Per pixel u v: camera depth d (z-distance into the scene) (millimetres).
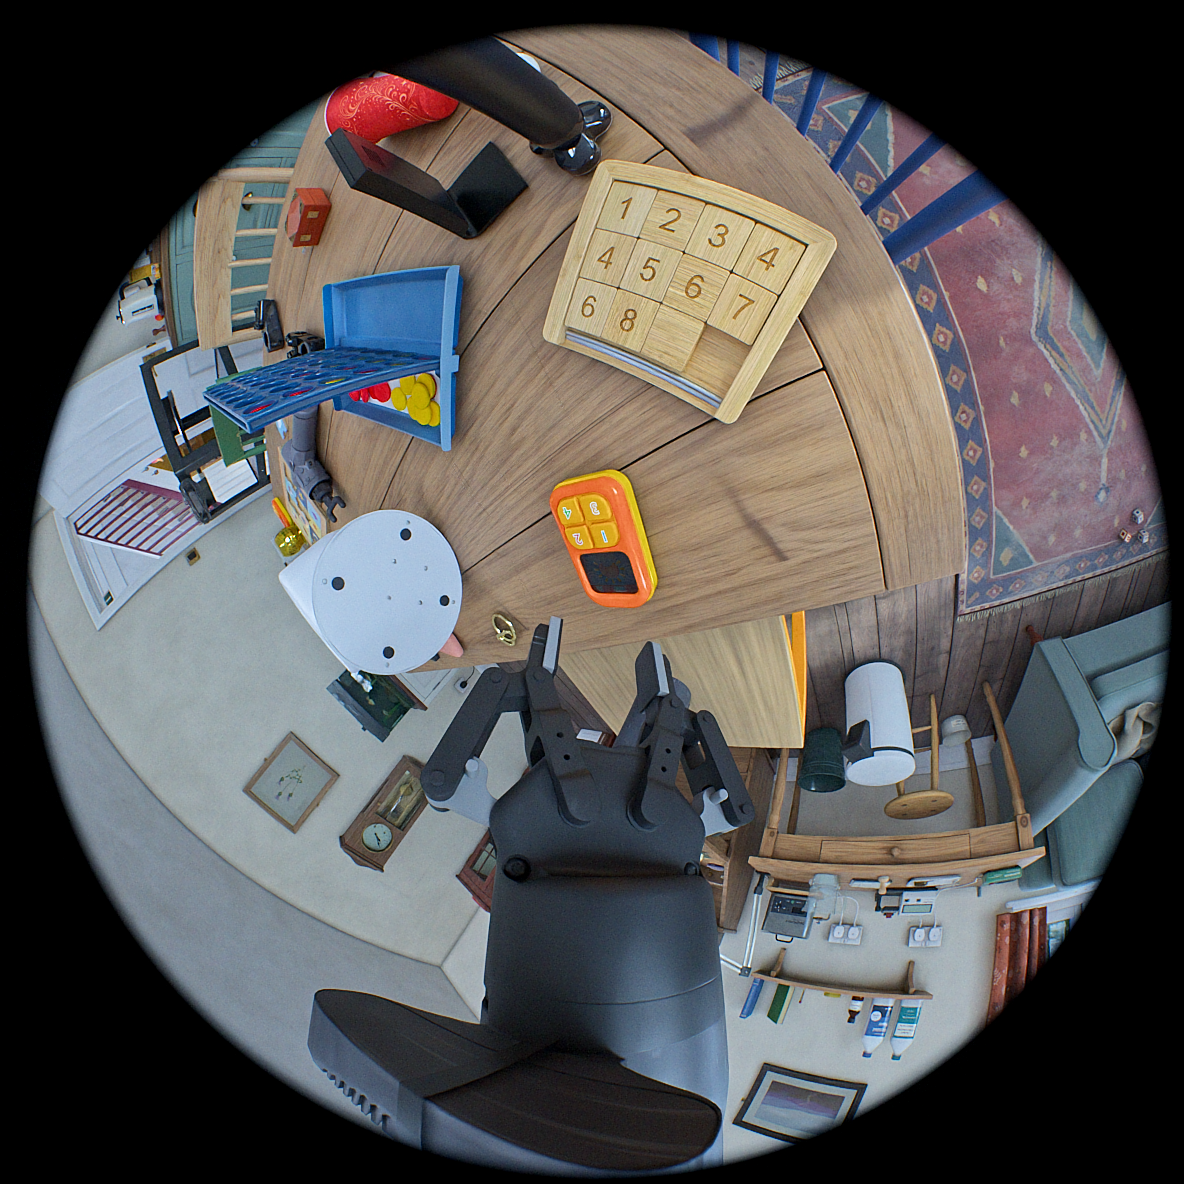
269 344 267
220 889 510
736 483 212
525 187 109
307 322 251
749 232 91
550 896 60
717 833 118
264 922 588
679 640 459
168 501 1235
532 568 373
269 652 1313
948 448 118
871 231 65
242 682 1144
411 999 806
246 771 1021
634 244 118
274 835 1010
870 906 723
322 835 1236
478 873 1840
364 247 162
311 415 348
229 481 1750
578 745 110
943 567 160
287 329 270
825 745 1253
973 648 714
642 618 345
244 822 899
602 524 253
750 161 64
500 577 414
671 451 219
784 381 153
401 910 1376
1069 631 399
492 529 361
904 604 809
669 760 117
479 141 80
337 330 235
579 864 81
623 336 162
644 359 174
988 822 578
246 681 1165
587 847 87
